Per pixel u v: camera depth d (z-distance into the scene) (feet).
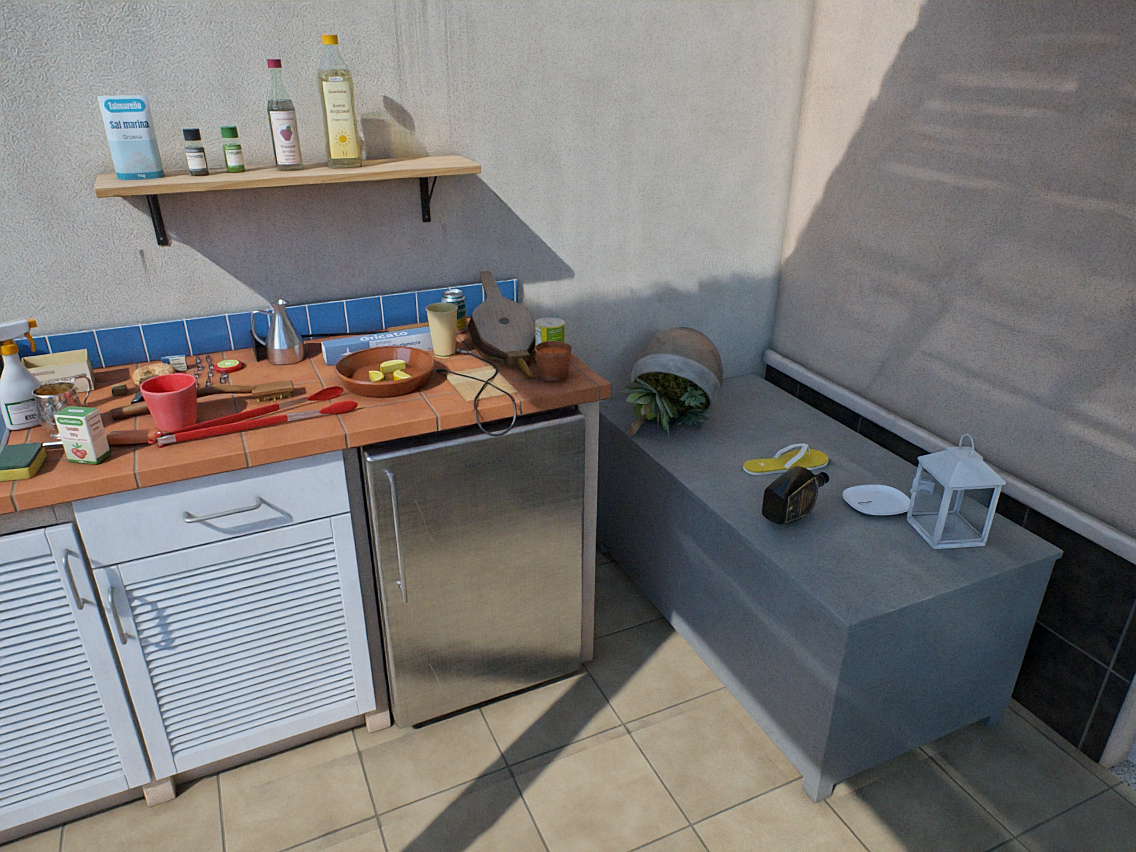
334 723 6.960
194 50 6.079
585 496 6.943
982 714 6.939
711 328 9.202
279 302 6.704
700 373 7.779
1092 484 6.377
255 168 6.431
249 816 6.284
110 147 5.840
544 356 6.332
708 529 7.044
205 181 5.903
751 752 6.840
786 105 8.427
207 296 6.807
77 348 6.517
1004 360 6.873
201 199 6.496
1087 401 6.290
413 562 6.221
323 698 6.596
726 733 7.020
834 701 5.890
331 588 6.176
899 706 6.304
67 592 5.334
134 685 5.807
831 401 8.860
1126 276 5.865
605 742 6.925
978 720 6.953
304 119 6.574
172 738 6.150
